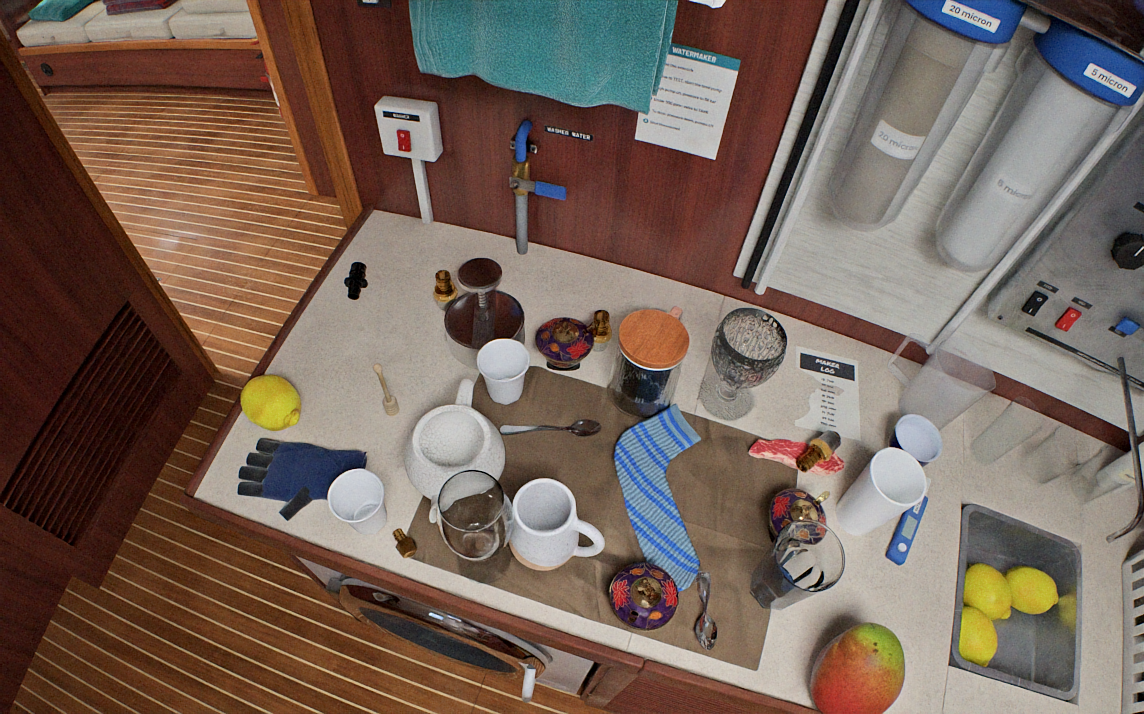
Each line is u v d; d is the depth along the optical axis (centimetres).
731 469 85.2
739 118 69.1
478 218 99.8
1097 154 49.0
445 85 77.4
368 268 98.5
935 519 83.1
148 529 175.5
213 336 203.5
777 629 76.9
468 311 89.2
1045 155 47.9
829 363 92.7
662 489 83.3
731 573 79.5
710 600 78.1
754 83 64.1
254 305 208.8
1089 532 82.8
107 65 253.3
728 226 85.2
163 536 174.8
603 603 77.8
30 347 120.0
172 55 242.5
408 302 95.6
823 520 76.4
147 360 176.3
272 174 237.7
